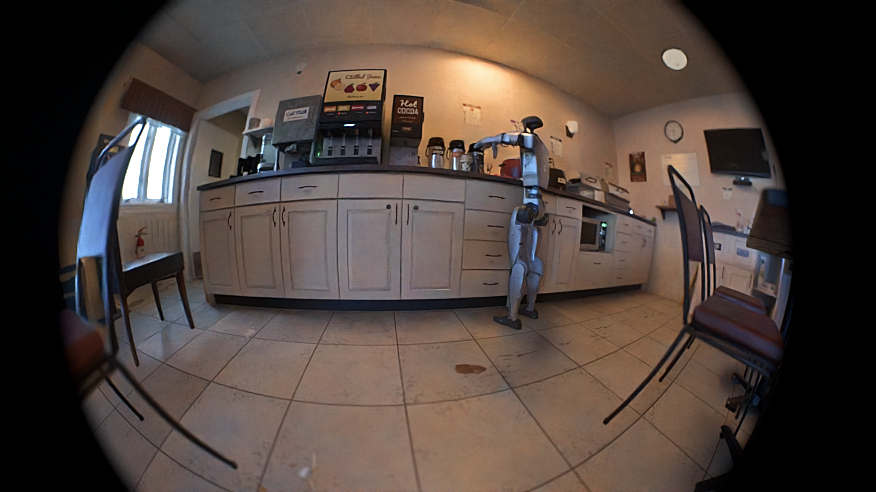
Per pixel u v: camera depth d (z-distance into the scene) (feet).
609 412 1.521
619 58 2.743
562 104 6.167
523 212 3.510
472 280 4.582
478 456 1.395
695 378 1.220
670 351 0.941
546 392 2.129
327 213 3.828
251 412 1.488
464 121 5.857
